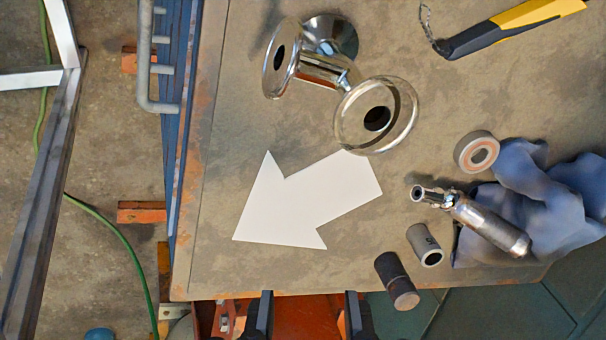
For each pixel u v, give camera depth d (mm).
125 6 1195
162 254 1606
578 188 481
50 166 807
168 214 503
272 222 431
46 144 859
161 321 1487
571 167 473
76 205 1490
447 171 451
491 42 361
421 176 446
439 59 377
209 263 443
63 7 1034
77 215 1511
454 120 417
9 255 646
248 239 436
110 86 1301
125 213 1497
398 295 456
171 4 574
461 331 800
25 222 697
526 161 431
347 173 420
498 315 723
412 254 509
